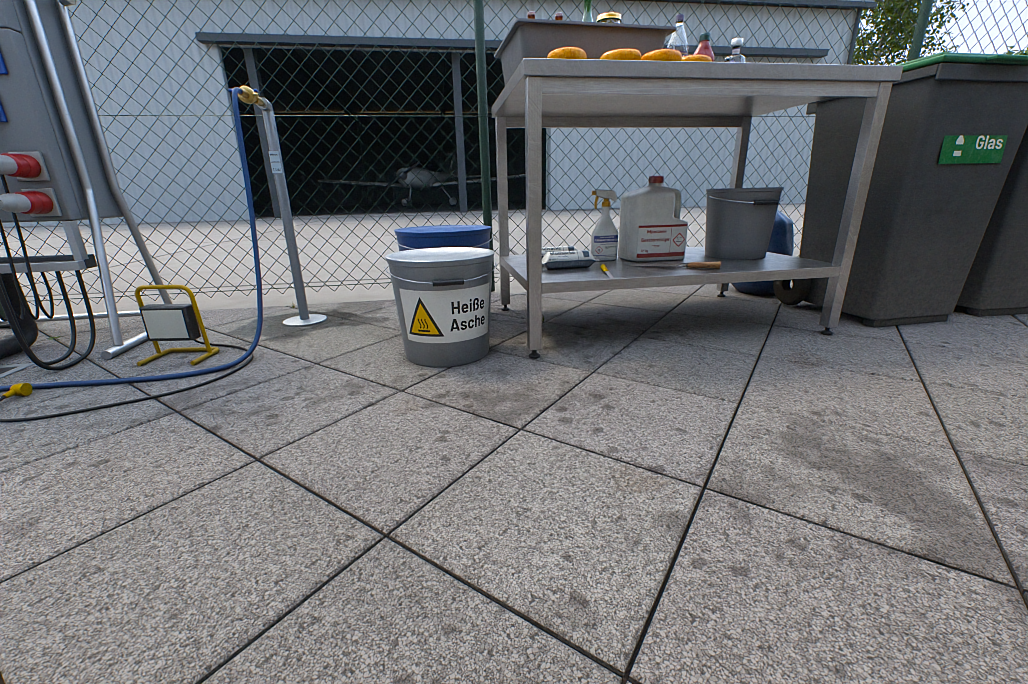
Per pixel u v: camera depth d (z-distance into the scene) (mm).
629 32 1413
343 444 972
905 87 1456
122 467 907
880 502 756
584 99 1499
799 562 639
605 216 1711
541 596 595
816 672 494
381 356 1501
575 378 1287
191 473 882
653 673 497
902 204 1514
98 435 1033
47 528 741
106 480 866
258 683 497
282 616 582
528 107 1207
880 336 1581
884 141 1541
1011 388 1160
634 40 1426
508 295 2021
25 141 1393
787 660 507
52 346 1688
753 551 660
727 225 1690
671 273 1470
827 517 725
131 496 817
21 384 1244
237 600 600
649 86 1244
